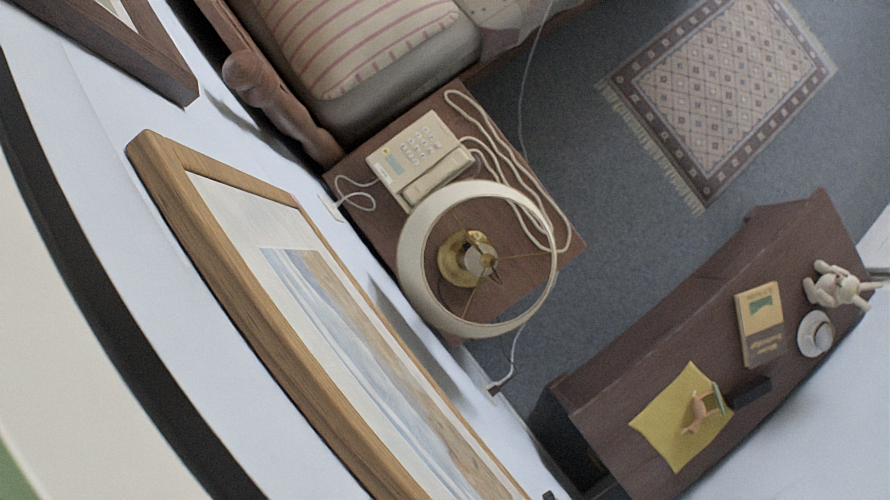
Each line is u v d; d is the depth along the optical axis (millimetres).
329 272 623
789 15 2097
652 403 1541
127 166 321
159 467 141
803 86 2081
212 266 324
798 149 2077
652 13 2102
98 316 159
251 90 819
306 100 1479
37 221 157
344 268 717
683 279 2056
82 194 241
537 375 2043
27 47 260
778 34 2091
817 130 2081
